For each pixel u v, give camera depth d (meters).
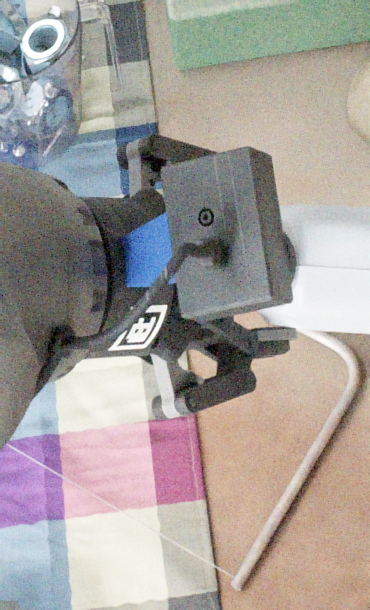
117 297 0.837
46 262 0.783
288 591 1.226
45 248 0.785
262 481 1.280
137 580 1.244
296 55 1.521
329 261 0.885
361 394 1.312
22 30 1.472
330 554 1.238
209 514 1.270
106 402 1.335
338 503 1.261
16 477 1.307
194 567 1.244
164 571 1.245
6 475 1.309
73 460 1.309
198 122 1.491
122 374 1.348
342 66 1.506
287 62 1.517
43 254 0.783
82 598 1.241
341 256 0.884
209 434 1.309
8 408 0.729
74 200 0.821
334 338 1.332
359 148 1.451
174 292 0.895
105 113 1.508
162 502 1.278
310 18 1.484
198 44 1.497
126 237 0.839
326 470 1.278
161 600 1.233
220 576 1.240
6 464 1.315
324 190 1.430
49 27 1.447
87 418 1.329
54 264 0.787
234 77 1.515
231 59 1.513
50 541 1.270
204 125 1.488
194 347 0.934
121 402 1.333
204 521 1.265
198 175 0.801
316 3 1.472
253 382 0.924
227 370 0.930
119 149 0.926
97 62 1.545
